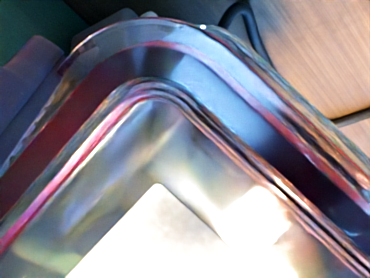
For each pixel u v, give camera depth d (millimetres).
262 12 346
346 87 395
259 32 357
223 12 345
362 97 403
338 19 353
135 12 342
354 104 408
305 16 350
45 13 312
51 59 147
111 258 155
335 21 354
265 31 357
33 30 298
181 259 152
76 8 337
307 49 369
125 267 155
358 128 427
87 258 157
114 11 340
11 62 135
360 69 384
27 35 292
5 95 119
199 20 348
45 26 308
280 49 368
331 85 393
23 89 125
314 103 405
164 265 153
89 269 157
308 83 391
